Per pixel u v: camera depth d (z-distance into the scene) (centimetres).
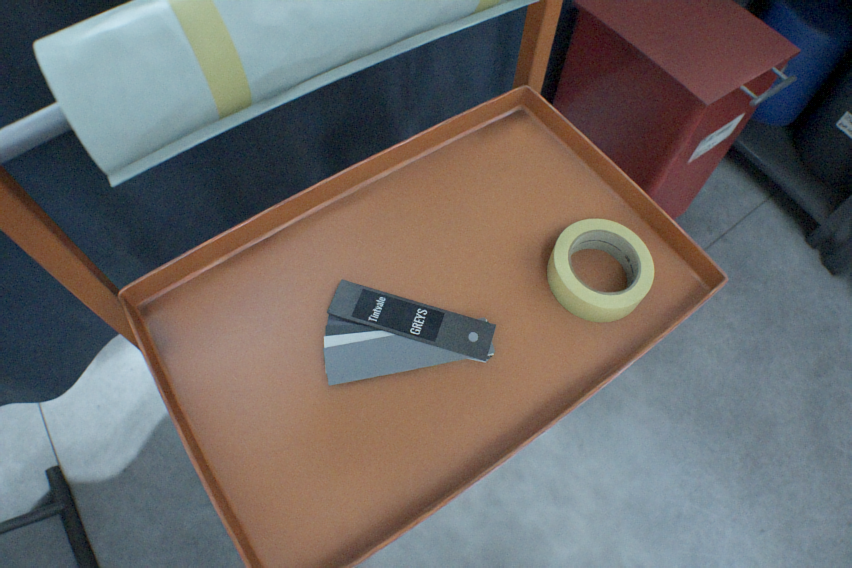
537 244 61.7
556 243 57.6
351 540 45.6
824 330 126.5
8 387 87.6
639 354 51.6
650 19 93.5
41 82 53.3
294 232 61.3
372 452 49.6
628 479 107.8
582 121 112.3
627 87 96.3
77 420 108.6
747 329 126.0
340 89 91.8
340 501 47.2
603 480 107.7
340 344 54.0
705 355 122.3
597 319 56.5
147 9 28.3
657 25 92.7
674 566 99.0
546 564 99.2
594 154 65.5
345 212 62.9
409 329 54.7
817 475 108.2
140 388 113.2
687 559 99.7
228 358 53.5
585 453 110.5
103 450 105.8
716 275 57.6
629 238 58.3
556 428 113.0
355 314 55.3
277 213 59.6
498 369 54.2
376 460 49.3
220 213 97.2
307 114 86.9
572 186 66.1
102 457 105.1
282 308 56.5
